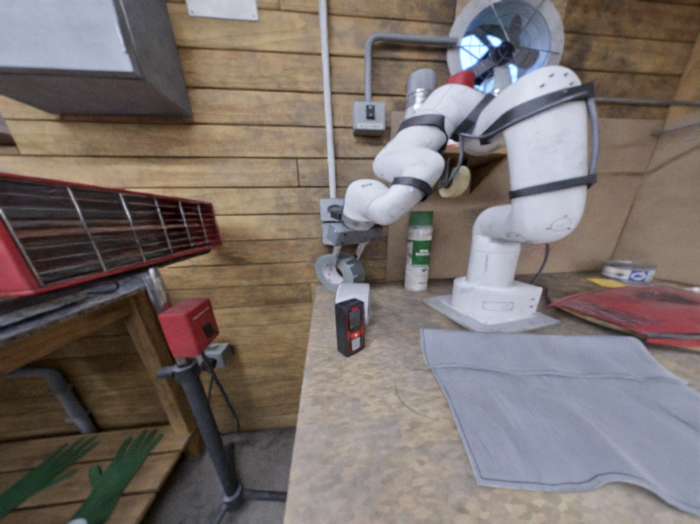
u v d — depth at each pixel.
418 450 0.188
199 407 0.454
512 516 0.146
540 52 0.550
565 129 0.230
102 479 0.592
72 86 0.374
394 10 0.474
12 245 0.176
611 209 0.689
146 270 0.347
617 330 0.349
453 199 0.621
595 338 0.298
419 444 0.193
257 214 0.586
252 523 0.596
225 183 0.550
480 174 0.570
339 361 0.307
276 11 0.452
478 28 0.518
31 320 0.373
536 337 0.303
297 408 0.838
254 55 0.472
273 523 0.596
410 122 0.332
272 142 0.531
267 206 0.579
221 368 0.737
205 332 0.400
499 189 0.626
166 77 0.415
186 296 0.638
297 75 0.492
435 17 0.486
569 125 0.228
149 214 0.387
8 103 0.454
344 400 0.241
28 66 0.327
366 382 0.267
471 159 0.511
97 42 0.327
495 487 0.161
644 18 0.531
